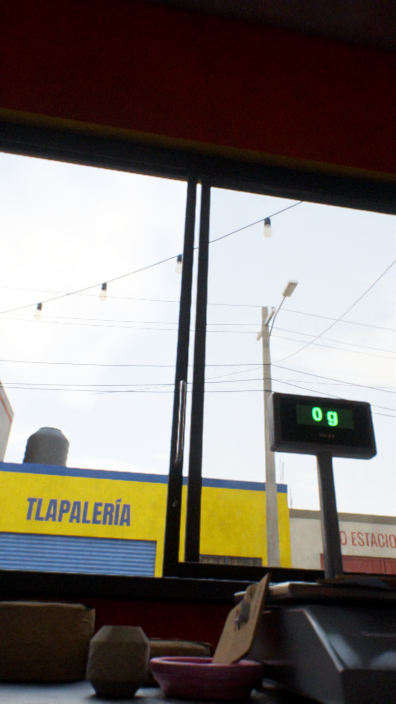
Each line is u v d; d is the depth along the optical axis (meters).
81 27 1.486
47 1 1.517
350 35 1.678
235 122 1.403
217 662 0.557
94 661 0.504
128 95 1.380
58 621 0.623
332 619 0.448
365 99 1.559
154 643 0.630
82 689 0.547
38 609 0.623
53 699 0.470
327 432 0.831
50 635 0.612
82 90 1.357
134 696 0.509
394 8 1.602
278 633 0.522
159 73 1.447
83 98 1.343
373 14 1.620
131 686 0.497
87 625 0.643
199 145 1.353
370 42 1.696
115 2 1.575
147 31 1.532
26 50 1.395
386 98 1.580
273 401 0.845
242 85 1.487
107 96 1.363
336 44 1.677
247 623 0.535
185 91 1.429
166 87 1.423
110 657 0.500
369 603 0.519
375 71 1.641
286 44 1.627
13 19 1.449
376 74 1.633
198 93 1.435
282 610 0.521
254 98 1.468
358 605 0.566
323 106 1.506
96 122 1.309
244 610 0.551
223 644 0.574
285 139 1.405
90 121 1.307
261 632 0.577
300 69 1.575
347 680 0.379
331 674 0.395
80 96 1.345
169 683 0.513
